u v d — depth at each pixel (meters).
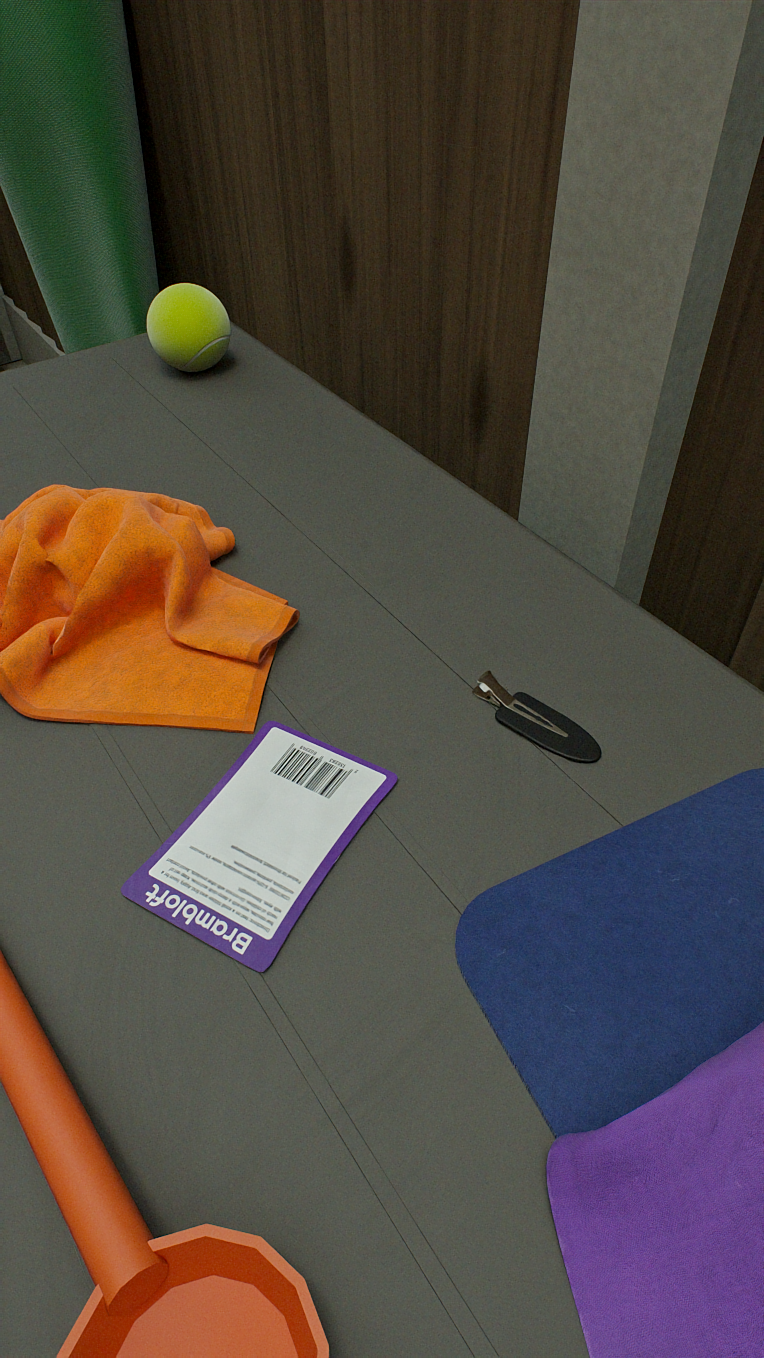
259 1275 0.235
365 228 0.697
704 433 0.503
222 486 0.565
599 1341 0.240
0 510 0.548
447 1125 0.283
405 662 0.442
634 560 0.569
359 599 0.479
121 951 0.329
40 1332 0.245
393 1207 0.265
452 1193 0.268
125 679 0.427
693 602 0.573
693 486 0.527
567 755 0.392
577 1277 0.250
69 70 0.808
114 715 0.413
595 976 0.315
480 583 0.488
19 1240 0.261
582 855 0.353
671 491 0.541
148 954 0.328
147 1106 0.288
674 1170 0.254
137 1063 0.298
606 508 0.548
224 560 0.507
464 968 0.318
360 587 0.487
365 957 0.325
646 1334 0.238
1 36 0.811
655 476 0.522
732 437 0.491
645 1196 0.253
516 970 0.317
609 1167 0.255
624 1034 0.300
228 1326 0.236
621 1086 0.287
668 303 0.444
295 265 0.809
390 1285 0.251
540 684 0.429
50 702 0.421
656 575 0.585
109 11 0.805
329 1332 0.244
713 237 0.423
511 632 0.458
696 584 0.563
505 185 0.549
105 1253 0.227
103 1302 0.223
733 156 0.397
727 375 0.474
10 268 1.805
